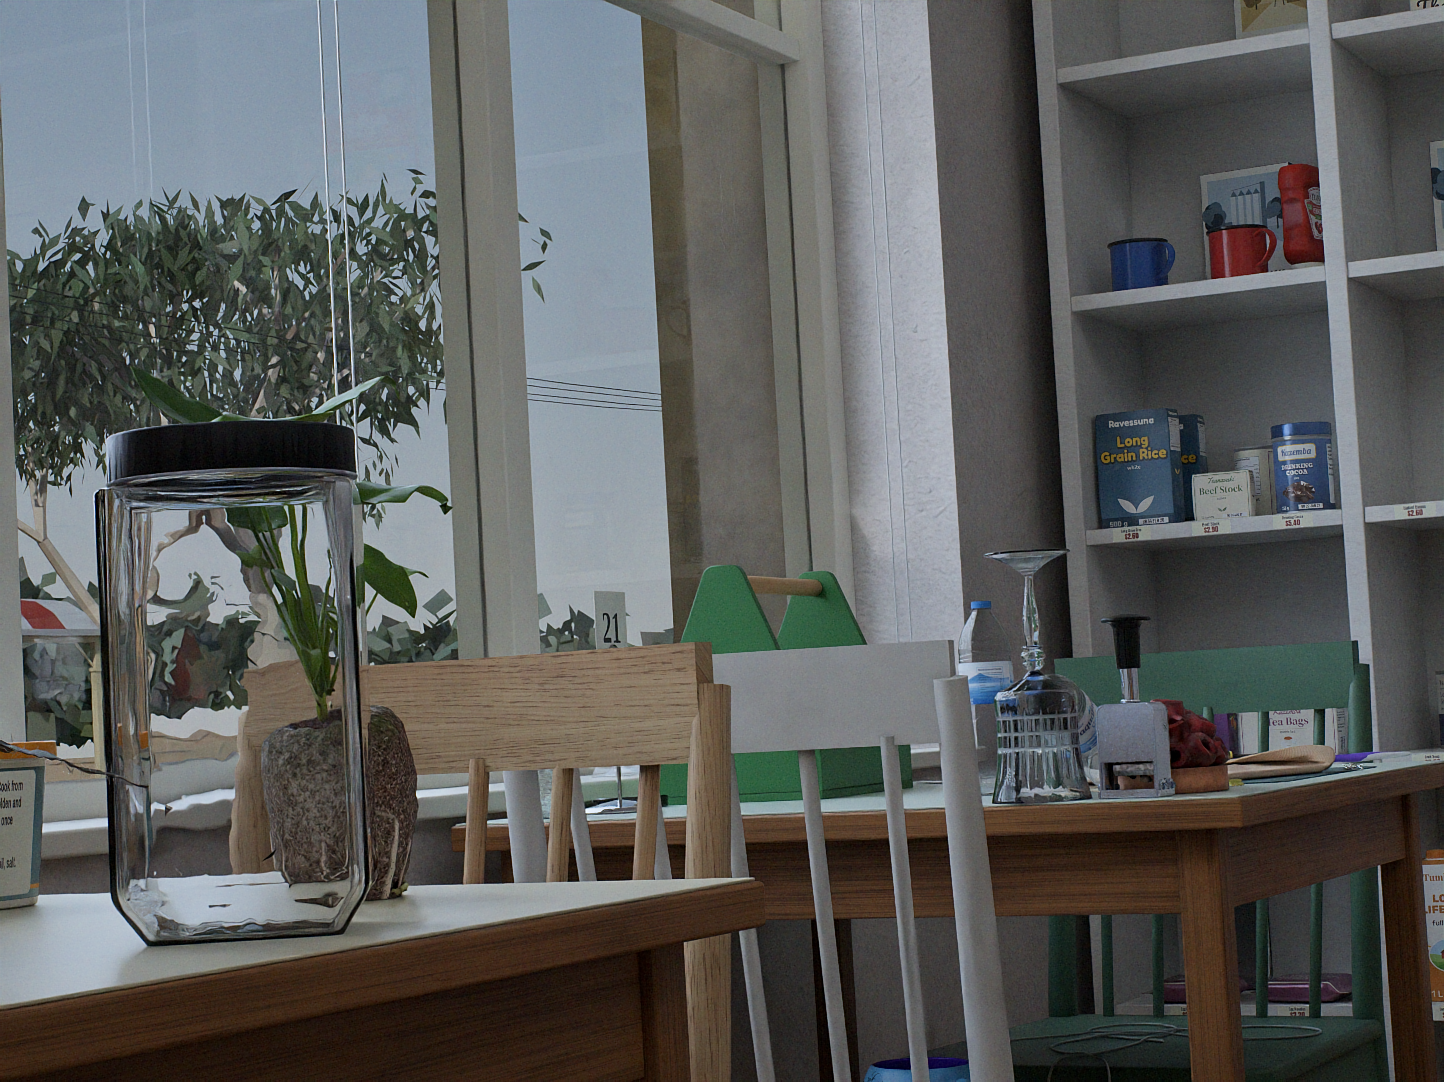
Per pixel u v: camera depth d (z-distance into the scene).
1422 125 4.106
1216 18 4.257
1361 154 3.967
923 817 2.341
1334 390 3.843
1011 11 4.135
